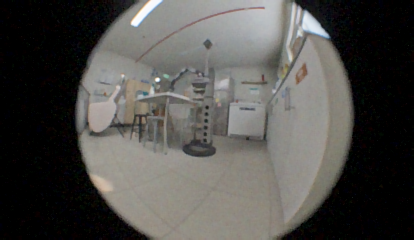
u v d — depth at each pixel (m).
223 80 2.579
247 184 0.599
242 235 0.177
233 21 1.240
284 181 0.429
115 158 0.571
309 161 0.237
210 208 0.368
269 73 2.684
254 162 1.001
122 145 0.919
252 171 0.798
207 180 0.653
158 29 1.321
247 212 0.325
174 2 0.723
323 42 0.133
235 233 0.194
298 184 0.255
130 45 1.527
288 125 0.595
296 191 0.244
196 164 0.913
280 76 2.273
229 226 0.241
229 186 0.585
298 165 0.323
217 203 0.411
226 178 0.694
